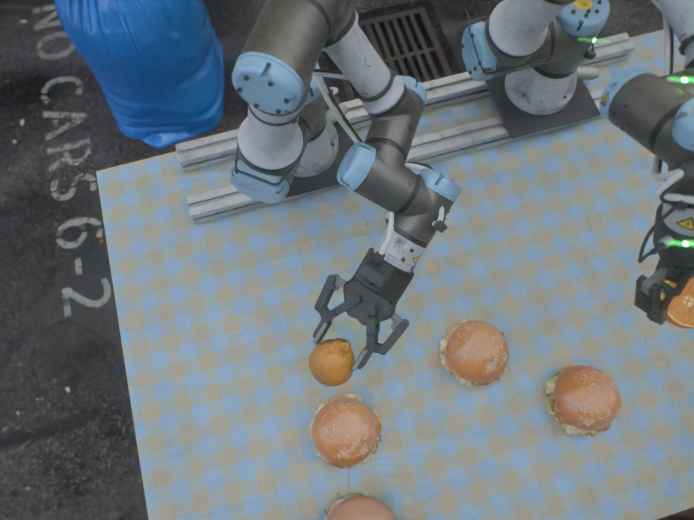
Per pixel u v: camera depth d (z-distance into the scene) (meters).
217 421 0.854
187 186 0.994
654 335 0.895
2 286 1.752
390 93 0.681
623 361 0.881
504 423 0.850
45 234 1.812
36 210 1.842
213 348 0.893
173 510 0.811
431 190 0.702
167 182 0.997
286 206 0.979
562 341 0.893
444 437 0.844
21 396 1.634
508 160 1.008
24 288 1.749
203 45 1.706
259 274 0.936
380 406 0.860
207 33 1.738
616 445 0.838
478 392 0.866
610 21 2.098
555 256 0.943
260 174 0.732
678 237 0.559
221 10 2.129
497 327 0.902
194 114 1.834
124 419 1.609
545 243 0.951
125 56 1.527
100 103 1.987
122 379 1.648
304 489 0.820
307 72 0.542
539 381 0.871
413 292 0.923
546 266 0.937
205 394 0.868
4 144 1.931
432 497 0.815
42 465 1.567
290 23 0.527
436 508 0.810
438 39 2.074
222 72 1.965
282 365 0.883
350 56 0.628
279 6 0.533
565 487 0.818
